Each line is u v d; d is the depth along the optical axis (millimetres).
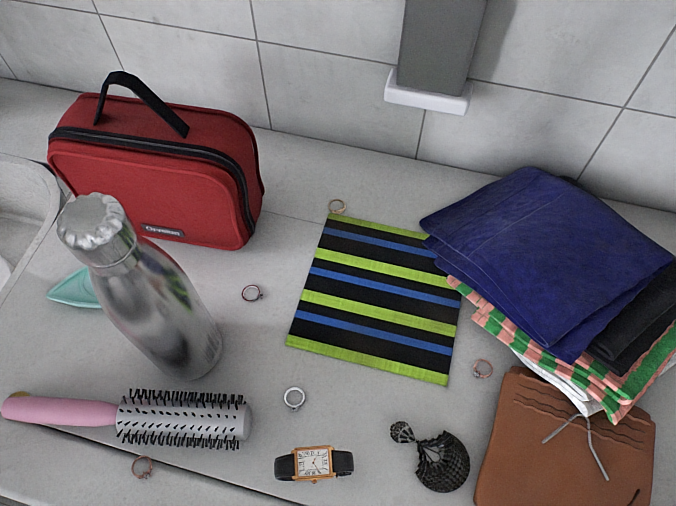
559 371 486
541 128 570
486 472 463
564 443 473
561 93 523
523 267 516
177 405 474
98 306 549
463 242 561
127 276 347
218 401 488
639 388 474
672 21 431
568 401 492
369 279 576
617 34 454
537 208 560
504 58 507
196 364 483
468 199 626
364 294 567
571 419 482
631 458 467
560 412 487
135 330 391
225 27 564
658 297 511
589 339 483
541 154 603
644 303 509
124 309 367
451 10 444
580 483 456
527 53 495
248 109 670
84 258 318
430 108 538
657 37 447
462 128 601
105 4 580
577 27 459
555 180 581
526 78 519
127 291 354
